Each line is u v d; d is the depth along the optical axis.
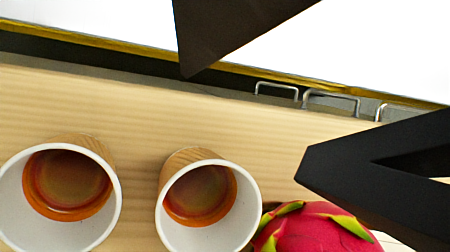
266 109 0.277
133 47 0.848
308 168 0.084
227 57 0.355
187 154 0.235
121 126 0.248
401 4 0.398
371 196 0.067
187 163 0.209
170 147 0.260
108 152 0.235
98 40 0.825
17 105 0.229
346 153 0.079
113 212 0.195
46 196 0.224
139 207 0.260
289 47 0.370
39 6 0.304
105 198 0.231
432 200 0.059
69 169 0.225
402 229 0.061
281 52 0.369
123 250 0.262
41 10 0.305
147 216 0.263
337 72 0.390
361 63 0.396
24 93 0.229
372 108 1.309
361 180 0.071
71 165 0.225
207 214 0.254
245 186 0.228
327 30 0.379
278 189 0.288
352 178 0.073
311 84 1.004
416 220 0.058
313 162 0.084
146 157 0.256
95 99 0.241
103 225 0.200
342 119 0.298
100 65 1.039
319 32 0.377
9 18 0.300
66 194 0.227
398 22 0.400
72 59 1.017
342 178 0.075
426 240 0.057
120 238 0.260
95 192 0.232
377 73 0.403
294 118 0.283
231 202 0.251
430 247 0.058
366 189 0.069
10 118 0.229
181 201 0.248
